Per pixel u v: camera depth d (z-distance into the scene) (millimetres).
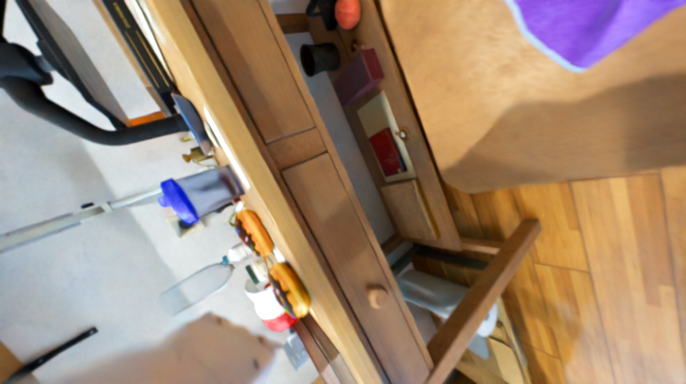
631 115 215
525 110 277
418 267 1138
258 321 819
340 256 338
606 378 811
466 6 275
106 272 620
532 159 296
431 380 430
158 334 672
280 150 302
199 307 728
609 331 729
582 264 699
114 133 465
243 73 278
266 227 354
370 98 806
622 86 211
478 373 1082
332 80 929
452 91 336
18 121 552
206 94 230
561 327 857
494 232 892
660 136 207
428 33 324
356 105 884
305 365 904
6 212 537
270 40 297
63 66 372
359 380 337
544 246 765
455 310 544
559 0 210
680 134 198
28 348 545
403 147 790
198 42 228
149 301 665
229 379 125
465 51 298
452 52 311
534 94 263
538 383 1094
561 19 220
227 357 141
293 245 270
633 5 172
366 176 1108
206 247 745
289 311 303
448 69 326
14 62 390
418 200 808
